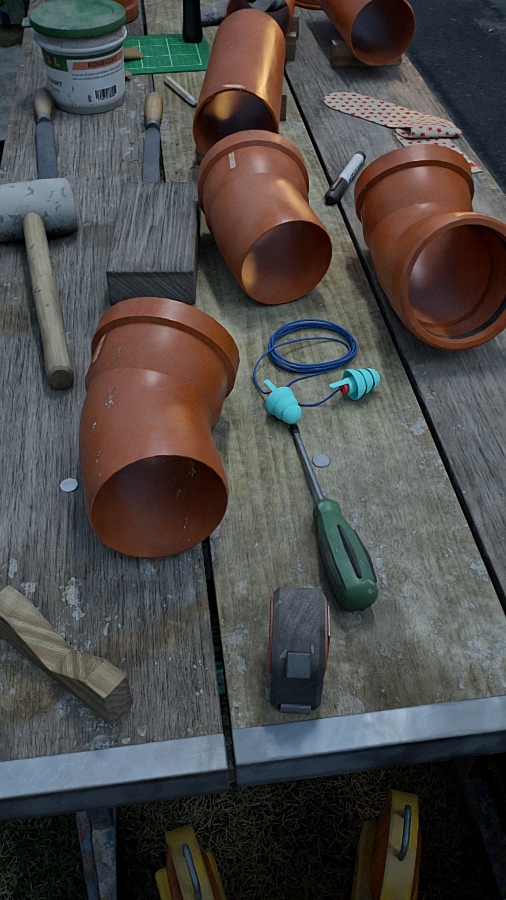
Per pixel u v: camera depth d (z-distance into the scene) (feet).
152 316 2.228
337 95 4.304
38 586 2.127
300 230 3.109
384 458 2.452
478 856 4.061
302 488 2.367
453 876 3.994
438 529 2.261
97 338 2.344
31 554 2.200
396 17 4.516
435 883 3.990
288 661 1.757
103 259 3.214
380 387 2.679
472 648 2.000
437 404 2.621
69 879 4.002
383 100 4.278
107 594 2.110
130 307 2.265
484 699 1.902
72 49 3.887
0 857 4.073
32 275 2.926
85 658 1.879
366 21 4.794
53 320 2.748
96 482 1.967
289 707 1.857
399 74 4.523
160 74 4.521
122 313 2.267
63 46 3.903
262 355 2.739
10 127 4.048
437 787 4.317
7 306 2.994
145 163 3.720
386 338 2.862
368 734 1.842
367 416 2.581
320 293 3.053
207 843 4.121
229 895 3.935
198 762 1.797
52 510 2.308
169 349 2.198
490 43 11.875
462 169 2.873
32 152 3.858
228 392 2.451
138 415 2.046
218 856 4.065
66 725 1.860
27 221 3.132
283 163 2.979
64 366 2.605
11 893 3.930
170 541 2.189
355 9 4.201
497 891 3.893
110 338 2.263
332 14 4.519
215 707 1.891
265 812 4.228
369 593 2.002
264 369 2.743
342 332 2.853
